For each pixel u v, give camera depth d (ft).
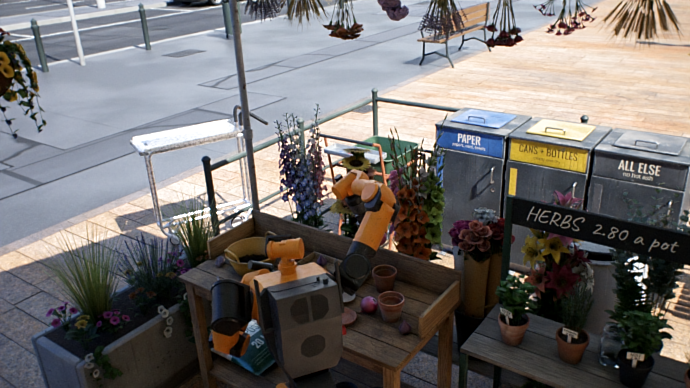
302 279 6.388
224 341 6.669
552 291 8.198
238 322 6.175
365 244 6.795
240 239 10.495
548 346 7.337
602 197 12.374
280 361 6.339
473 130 13.569
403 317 8.341
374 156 14.136
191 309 9.813
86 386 9.486
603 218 6.966
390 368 7.462
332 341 6.309
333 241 9.706
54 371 9.999
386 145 15.975
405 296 8.824
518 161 13.826
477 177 13.907
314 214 10.560
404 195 8.837
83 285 9.696
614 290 7.864
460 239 8.719
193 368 11.320
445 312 8.326
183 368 11.108
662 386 6.638
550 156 12.764
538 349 7.294
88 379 9.473
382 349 7.736
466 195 14.251
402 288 9.004
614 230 6.941
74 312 10.049
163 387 10.806
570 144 12.417
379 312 8.472
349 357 7.986
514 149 13.184
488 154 13.594
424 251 9.319
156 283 11.085
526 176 13.188
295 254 6.474
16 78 7.485
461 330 9.239
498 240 8.651
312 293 6.049
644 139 12.344
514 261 14.129
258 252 9.991
